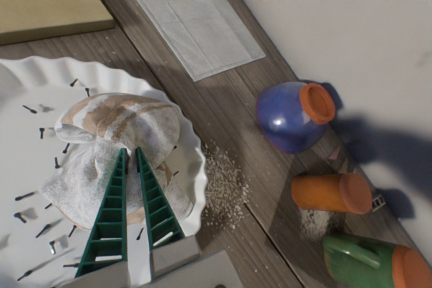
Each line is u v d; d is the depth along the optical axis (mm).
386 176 365
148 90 200
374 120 328
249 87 315
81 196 125
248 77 321
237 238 220
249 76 323
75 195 143
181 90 251
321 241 258
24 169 150
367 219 344
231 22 346
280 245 243
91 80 188
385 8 248
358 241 246
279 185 275
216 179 232
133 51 237
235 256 212
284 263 237
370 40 276
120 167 136
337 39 306
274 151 292
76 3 207
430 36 232
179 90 249
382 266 207
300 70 382
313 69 361
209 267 64
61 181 151
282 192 273
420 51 245
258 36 375
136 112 156
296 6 326
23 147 154
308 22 325
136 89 202
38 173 153
